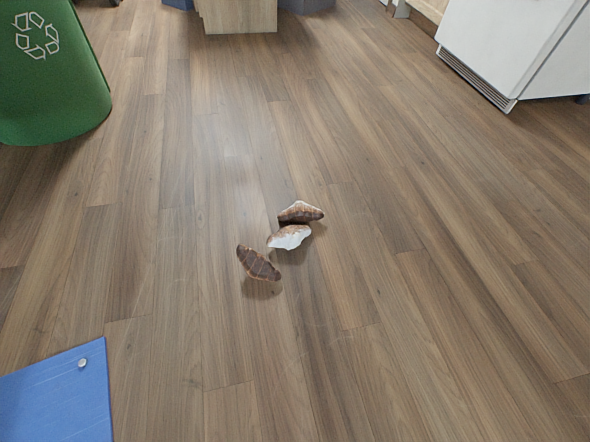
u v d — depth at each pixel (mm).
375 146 1371
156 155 1253
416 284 948
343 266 974
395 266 984
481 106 1651
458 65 1842
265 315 861
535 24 1319
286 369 776
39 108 1140
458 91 1742
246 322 845
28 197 1079
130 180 1157
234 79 1680
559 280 987
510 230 1108
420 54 2035
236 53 1886
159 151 1270
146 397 720
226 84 1641
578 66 1431
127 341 796
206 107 1492
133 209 1070
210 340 809
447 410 739
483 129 1511
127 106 1463
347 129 1440
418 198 1182
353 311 882
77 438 658
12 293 860
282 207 1114
